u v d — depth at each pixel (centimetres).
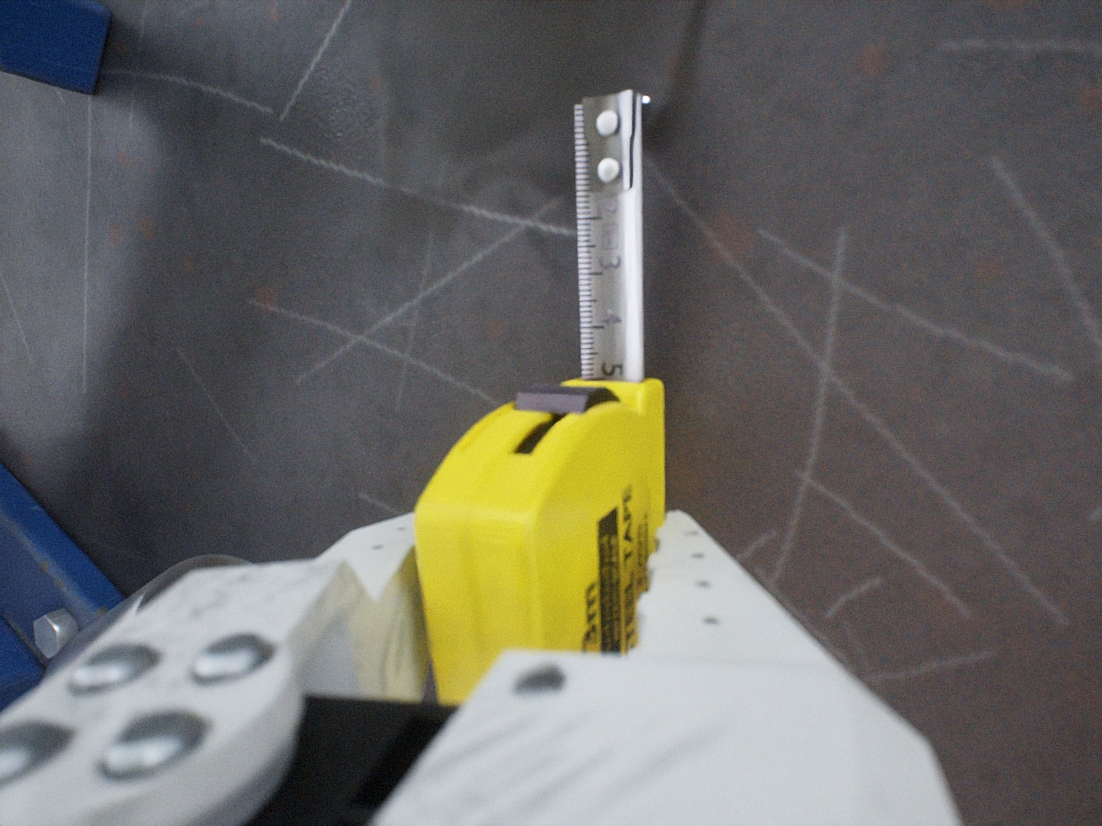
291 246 16.8
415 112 14.8
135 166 18.9
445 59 14.2
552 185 13.5
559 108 13.2
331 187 16.0
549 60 13.2
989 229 10.5
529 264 14.0
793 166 11.6
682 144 12.4
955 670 11.5
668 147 12.5
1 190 21.8
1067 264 10.2
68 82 18.5
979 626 11.3
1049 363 10.4
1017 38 10.1
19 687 21.0
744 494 12.7
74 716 5.0
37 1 17.0
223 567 17.5
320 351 16.8
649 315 13.0
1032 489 10.7
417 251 15.2
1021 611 11.0
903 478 11.5
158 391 19.7
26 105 20.7
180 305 18.8
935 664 11.6
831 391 11.8
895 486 11.5
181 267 18.6
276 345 17.5
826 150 11.4
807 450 12.1
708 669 5.3
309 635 6.3
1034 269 10.3
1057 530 10.6
